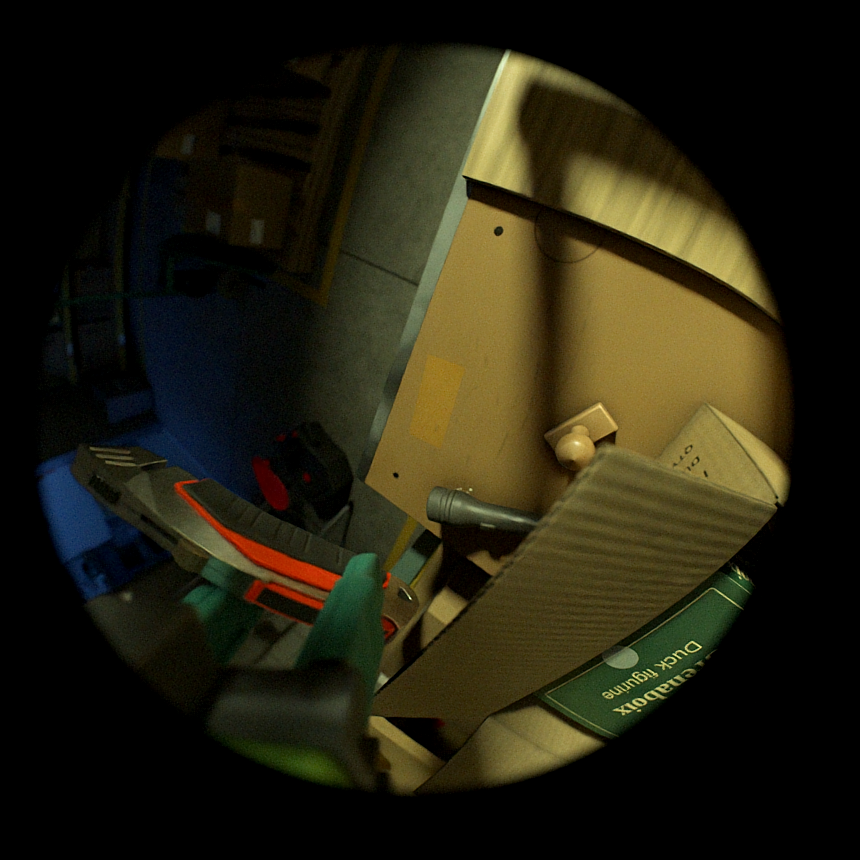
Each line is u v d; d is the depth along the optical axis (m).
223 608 0.125
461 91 1.003
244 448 2.351
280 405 1.988
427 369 0.389
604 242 0.265
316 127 1.177
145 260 2.376
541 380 0.329
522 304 0.316
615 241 0.261
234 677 0.067
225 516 0.138
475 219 0.312
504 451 0.372
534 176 0.265
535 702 0.289
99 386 2.644
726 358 0.243
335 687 0.063
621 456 0.094
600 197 0.246
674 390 0.272
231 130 1.365
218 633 0.118
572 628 0.158
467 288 0.338
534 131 0.252
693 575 0.139
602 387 0.302
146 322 2.635
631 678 0.200
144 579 1.881
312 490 1.802
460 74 0.980
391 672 0.792
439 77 1.016
